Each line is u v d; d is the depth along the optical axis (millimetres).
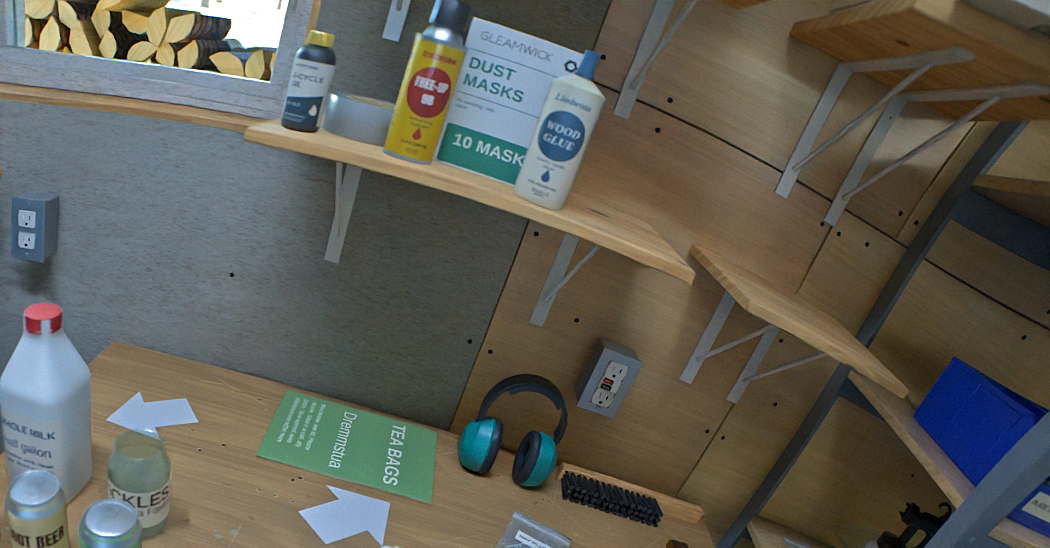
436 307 1010
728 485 1155
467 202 891
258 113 904
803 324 708
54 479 645
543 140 622
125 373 1026
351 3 707
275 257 981
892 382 705
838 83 668
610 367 982
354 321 1043
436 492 1006
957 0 446
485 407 991
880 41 540
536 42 600
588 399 1026
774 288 849
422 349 1063
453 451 1104
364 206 913
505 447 1170
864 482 1096
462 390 1104
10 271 1022
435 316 1021
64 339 672
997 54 472
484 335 1045
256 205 925
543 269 945
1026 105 547
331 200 911
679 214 850
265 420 1027
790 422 1045
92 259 1002
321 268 987
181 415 979
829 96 680
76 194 923
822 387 988
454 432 1163
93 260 1003
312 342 1076
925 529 940
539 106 652
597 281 945
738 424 1068
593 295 961
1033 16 431
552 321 1001
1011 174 701
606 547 1025
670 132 770
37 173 897
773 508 1173
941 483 685
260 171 888
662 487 1180
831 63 658
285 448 980
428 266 966
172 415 973
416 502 975
